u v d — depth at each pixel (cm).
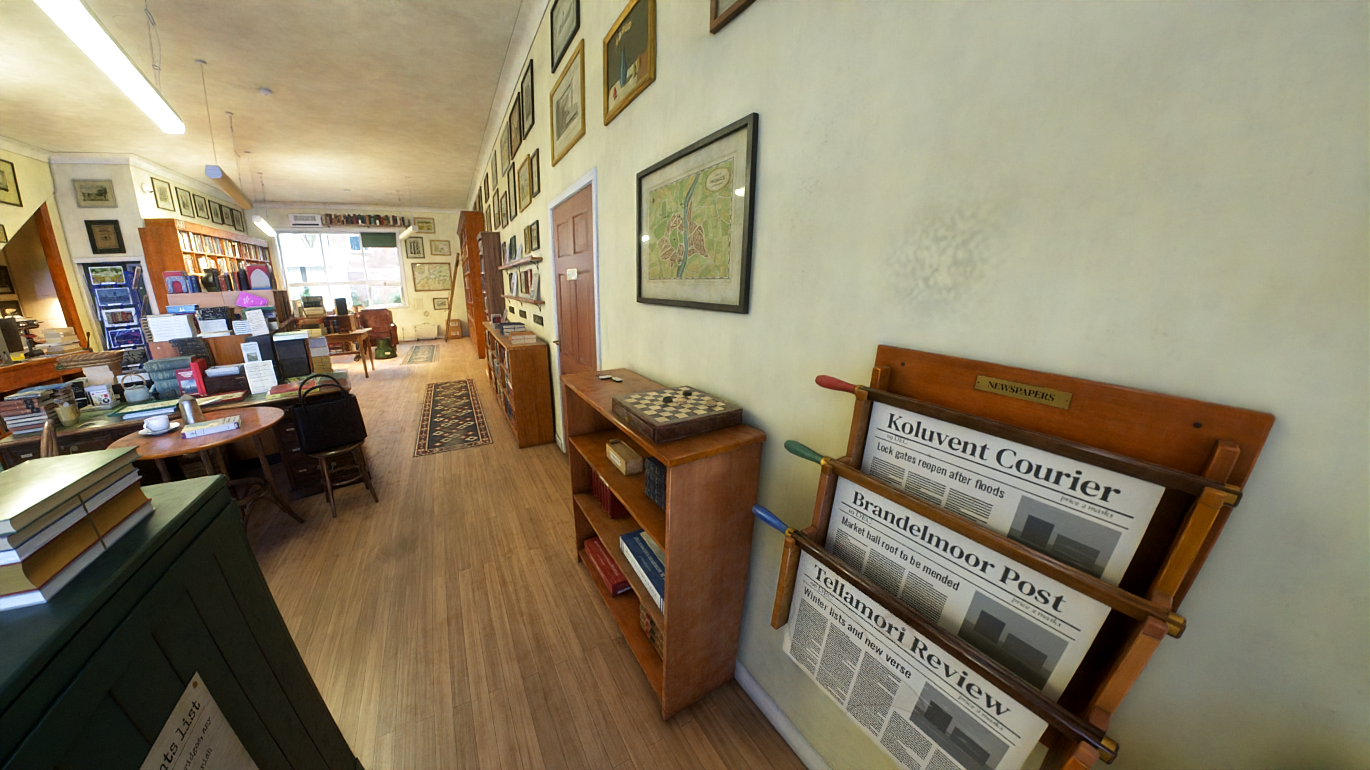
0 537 30.8
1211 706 36.8
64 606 34.0
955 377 61.8
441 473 286.5
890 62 63.2
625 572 133.8
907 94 61.9
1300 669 30.2
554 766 105.4
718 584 113.6
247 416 192.0
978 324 58.8
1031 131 48.1
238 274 286.3
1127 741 44.3
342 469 258.2
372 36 260.9
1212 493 32.1
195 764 43.7
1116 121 40.2
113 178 415.8
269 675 67.5
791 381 97.2
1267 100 29.1
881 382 71.0
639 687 131.9
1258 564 33.7
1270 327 31.9
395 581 176.5
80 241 412.1
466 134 472.7
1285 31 26.7
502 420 403.6
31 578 33.3
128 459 49.6
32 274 426.9
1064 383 48.6
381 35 260.9
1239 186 32.3
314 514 225.2
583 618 162.1
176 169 494.3
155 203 471.6
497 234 517.1
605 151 177.4
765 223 97.1
